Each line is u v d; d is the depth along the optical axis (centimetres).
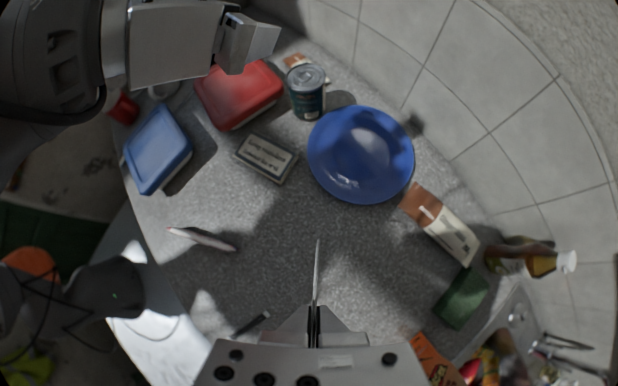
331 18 35.8
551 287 23.5
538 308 29.1
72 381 34.3
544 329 27.5
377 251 36.4
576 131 11.0
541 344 24.2
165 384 44.3
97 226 82.3
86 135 45.6
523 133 19.5
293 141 41.4
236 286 36.1
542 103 14.2
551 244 21.6
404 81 34.7
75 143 43.0
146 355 47.0
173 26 7.1
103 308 35.9
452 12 16.8
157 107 38.5
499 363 39.6
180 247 38.0
